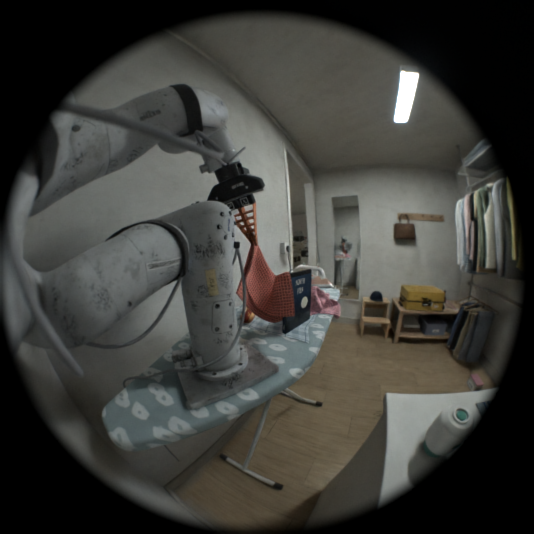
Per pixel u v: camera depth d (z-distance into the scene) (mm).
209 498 295
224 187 332
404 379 933
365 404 838
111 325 120
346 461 461
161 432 142
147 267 148
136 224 168
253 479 432
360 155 1523
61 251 206
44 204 61
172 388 237
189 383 241
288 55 420
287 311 410
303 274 480
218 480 411
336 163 1832
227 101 600
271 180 1049
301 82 636
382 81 442
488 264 480
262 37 297
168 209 463
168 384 246
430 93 323
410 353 1225
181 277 207
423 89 329
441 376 758
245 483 407
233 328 286
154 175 399
